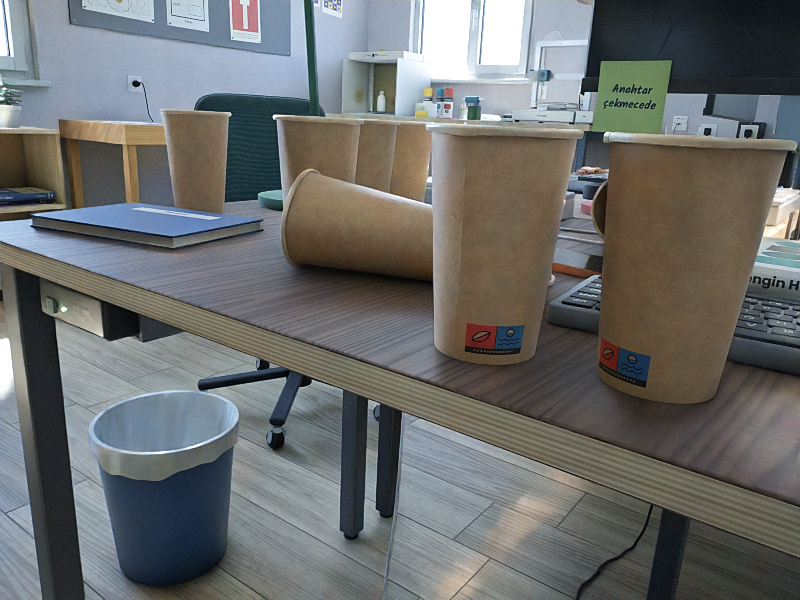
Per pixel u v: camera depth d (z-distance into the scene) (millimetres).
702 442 292
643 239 315
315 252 553
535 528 1447
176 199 846
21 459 1623
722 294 313
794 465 276
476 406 331
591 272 594
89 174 3421
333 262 558
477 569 1305
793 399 346
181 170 826
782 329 412
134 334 618
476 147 334
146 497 1137
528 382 351
